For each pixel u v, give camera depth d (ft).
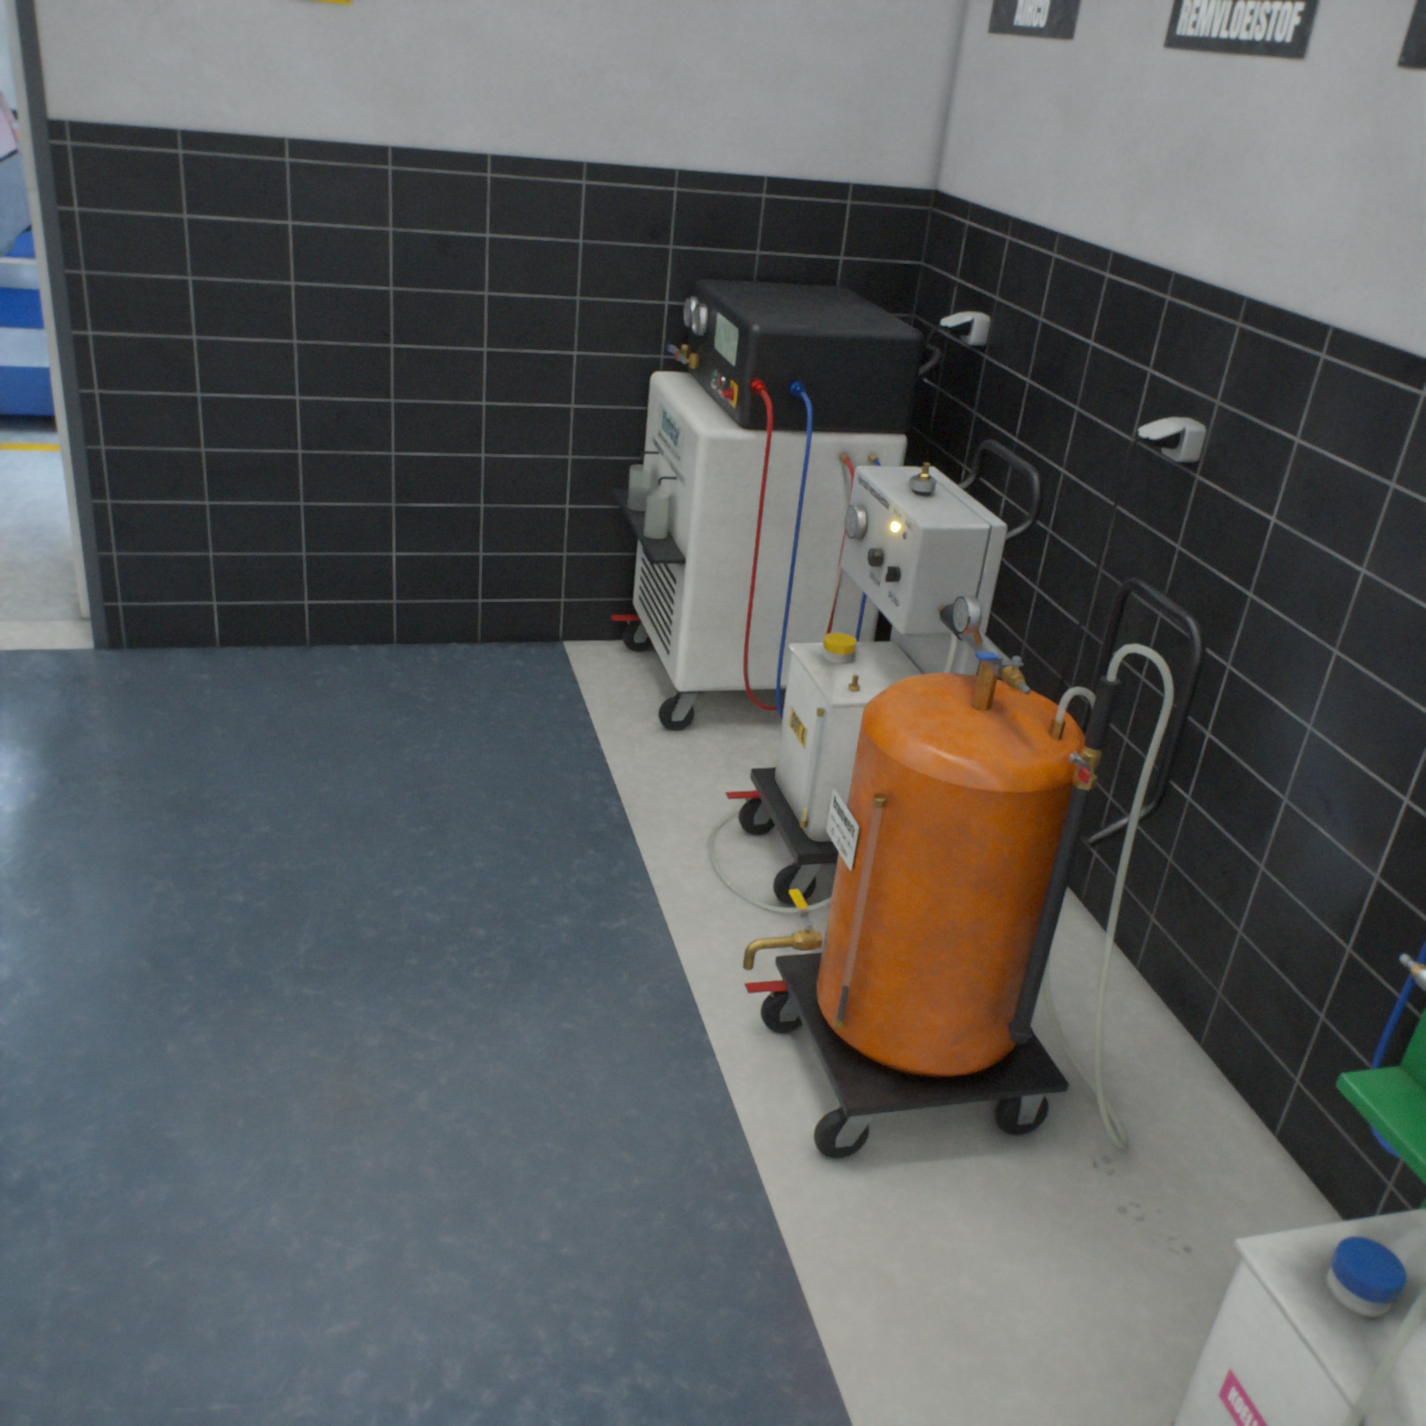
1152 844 9.404
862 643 10.170
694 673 11.817
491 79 11.118
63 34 10.235
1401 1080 4.901
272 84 10.738
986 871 6.944
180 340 11.424
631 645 13.532
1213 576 8.660
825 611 11.859
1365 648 7.397
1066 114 10.250
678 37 11.327
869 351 10.834
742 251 12.272
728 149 11.850
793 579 11.629
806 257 12.446
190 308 11.328
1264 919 8.280
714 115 11.689
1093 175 9.916
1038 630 10.844
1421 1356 4.662
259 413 11.865
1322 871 7.775
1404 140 7.055
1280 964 8.150
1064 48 10.249
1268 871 8.230
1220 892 8.688
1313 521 7.760
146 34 10.369
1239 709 8.449
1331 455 7.604
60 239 10.855
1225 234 8.482
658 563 11.311
